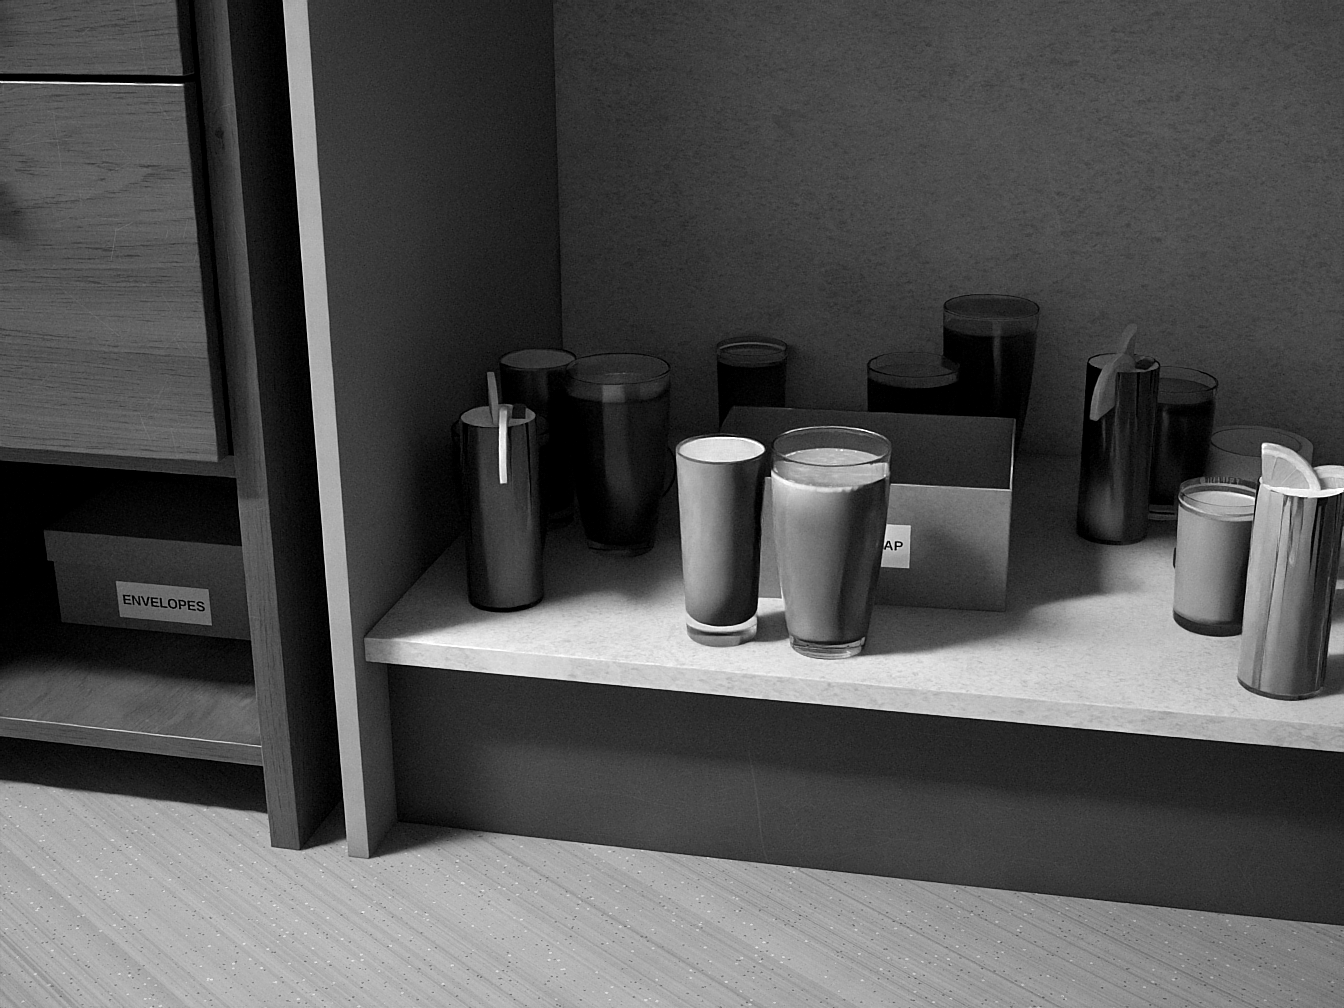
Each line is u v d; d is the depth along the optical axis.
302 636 1.480
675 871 1.471
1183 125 1.703
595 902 1.431
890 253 1.803
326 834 1.527
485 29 1.617
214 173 1.324
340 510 1.391
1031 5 1.698
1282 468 1.300
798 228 1.816
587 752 1.482
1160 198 1.729
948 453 1.630
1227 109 1.690
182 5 1.277
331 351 1.350
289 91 1.292
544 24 1.775
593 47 1.802
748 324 1.859
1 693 1.593
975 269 1.790
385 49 1.405
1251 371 1.763
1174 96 1.696
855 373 1.851
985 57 1.723
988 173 1.757
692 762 1.464
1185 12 1.670
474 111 1.605
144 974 1.345
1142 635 1.437
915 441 1.631
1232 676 1.368
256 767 1.634
